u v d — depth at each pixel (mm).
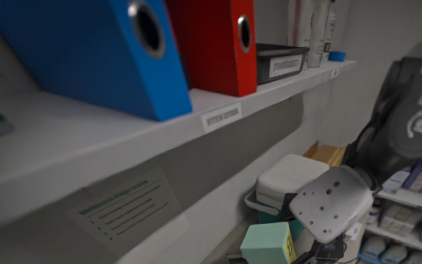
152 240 453
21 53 185
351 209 237
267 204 664
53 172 117
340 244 259
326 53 586
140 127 159
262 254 267
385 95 208
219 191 612
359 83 1144
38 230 270
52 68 180
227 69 225
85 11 124
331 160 921
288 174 644
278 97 314
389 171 212
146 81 145
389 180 1179
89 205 312
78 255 328
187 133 189
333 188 248
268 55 279
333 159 929
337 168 251
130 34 127
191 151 450
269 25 510
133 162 156
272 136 780
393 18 916
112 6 114
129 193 361
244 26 220
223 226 723
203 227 614
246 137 623
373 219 1467
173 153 410
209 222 632
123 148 145
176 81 165
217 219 667
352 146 449
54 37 151
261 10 466
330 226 248
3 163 111
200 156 481
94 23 127
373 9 924
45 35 154
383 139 177
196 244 617
